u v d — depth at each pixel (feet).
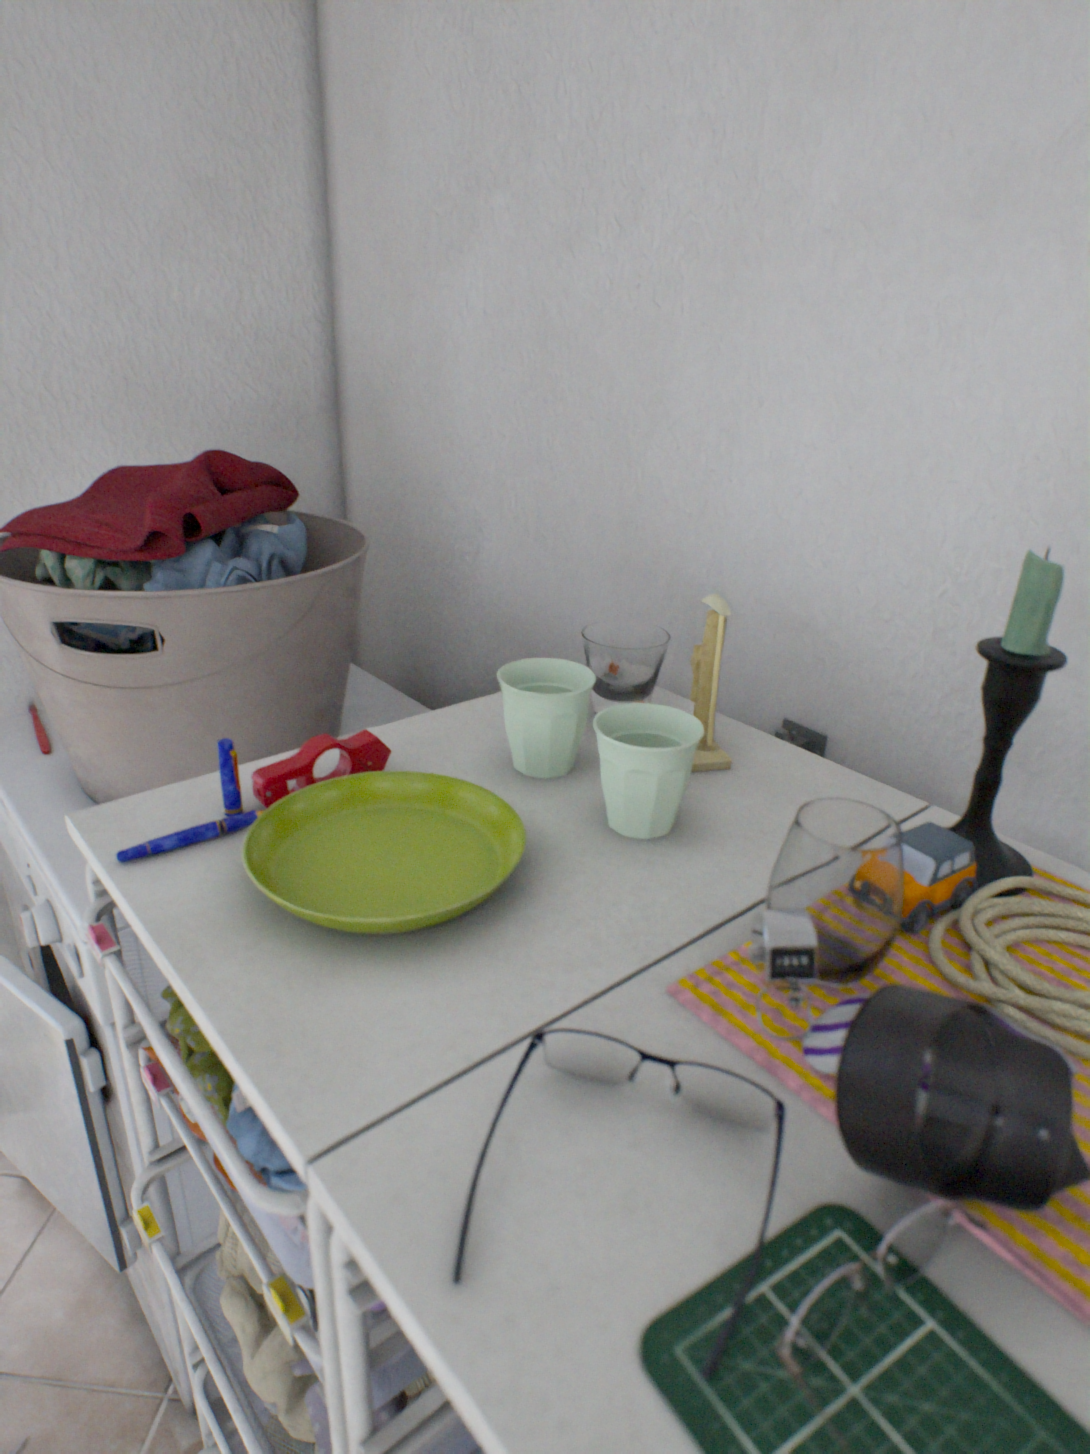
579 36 3.489
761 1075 1.716
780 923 1.742
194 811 2.514
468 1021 1.819
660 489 3.732
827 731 3.393
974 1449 1.153
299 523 3.852
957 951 2.048
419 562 5.279
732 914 2.168
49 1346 4.485
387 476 5.318
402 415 5.044
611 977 1.951
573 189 3.698
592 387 3.886
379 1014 1.828
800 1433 1.163
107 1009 3.203
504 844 2.345
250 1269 2.797
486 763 2.831
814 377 3.084
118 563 3.636
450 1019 1.822
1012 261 2.538
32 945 3.437
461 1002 1.867
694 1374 1.223
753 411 3.301
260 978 1.912
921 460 2.872
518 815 2.361
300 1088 1.652
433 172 4.341
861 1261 1.277
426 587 5.287
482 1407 1.186
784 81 2.913
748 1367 1.234
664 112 3.282
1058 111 2.370
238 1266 2.801
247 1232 2.197
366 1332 1.678
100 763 3.529
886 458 2.958
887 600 3.077
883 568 3.060
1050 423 2.564
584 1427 1.169
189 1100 1.918
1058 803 2.804
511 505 4.501
